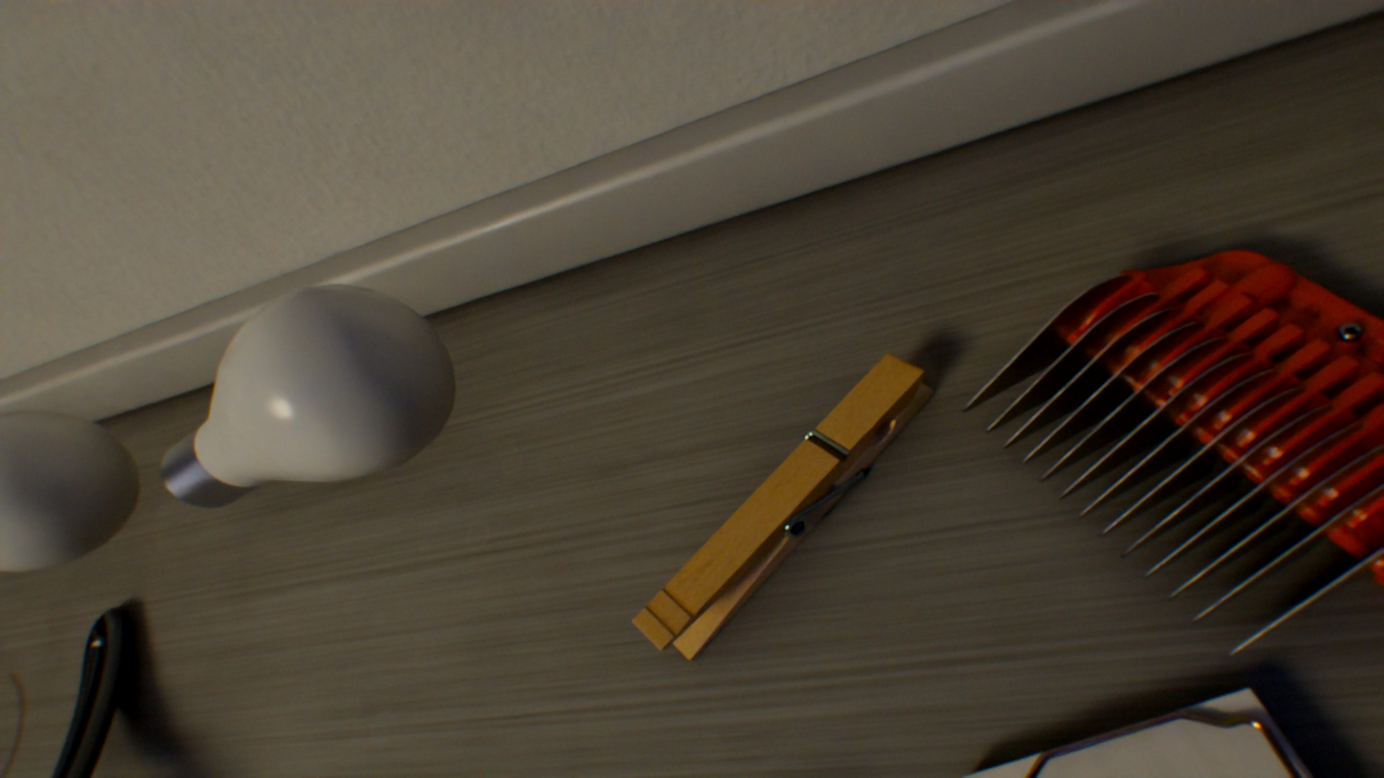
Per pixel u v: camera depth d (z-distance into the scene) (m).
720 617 0.171
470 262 0.241
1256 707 0.123
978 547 0.158
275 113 0.207
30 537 0.251
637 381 0.216
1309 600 0.121
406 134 0.215
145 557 0.274
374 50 0.191
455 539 0.218
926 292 0.190
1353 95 0.168
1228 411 0.140
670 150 0.209
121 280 0.269
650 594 0.184
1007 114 0.195
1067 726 0.138
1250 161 0.171
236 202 0.236
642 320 0.226
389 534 0.229
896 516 0.168
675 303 0.223
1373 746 0.120
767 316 0.207
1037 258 0.182
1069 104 0.193
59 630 0.276
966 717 0.145
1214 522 0.131
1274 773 0.118
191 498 0.247
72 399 0.312
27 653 0.277
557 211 0.222
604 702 0.177
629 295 0.233
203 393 0.307
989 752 0.141
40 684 0.266
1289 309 0.147
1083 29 0.174
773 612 0.170
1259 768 0.119
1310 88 0.173
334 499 0.246
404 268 0.243
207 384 0.305
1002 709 0.143
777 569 0.174
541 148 0.221
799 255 0.212
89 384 0.301
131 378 0.298
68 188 0.229
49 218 0.240
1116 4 0.170
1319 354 0.137
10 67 0.192
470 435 0.234
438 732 0.191
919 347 0.184
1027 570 0.152
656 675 0.174
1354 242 0.154
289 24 0.184
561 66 0.196
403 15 0.182
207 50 0.189
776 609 0.170
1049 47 0.178
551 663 0.187
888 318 0.191
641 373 0.217
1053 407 0.155
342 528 0.239
